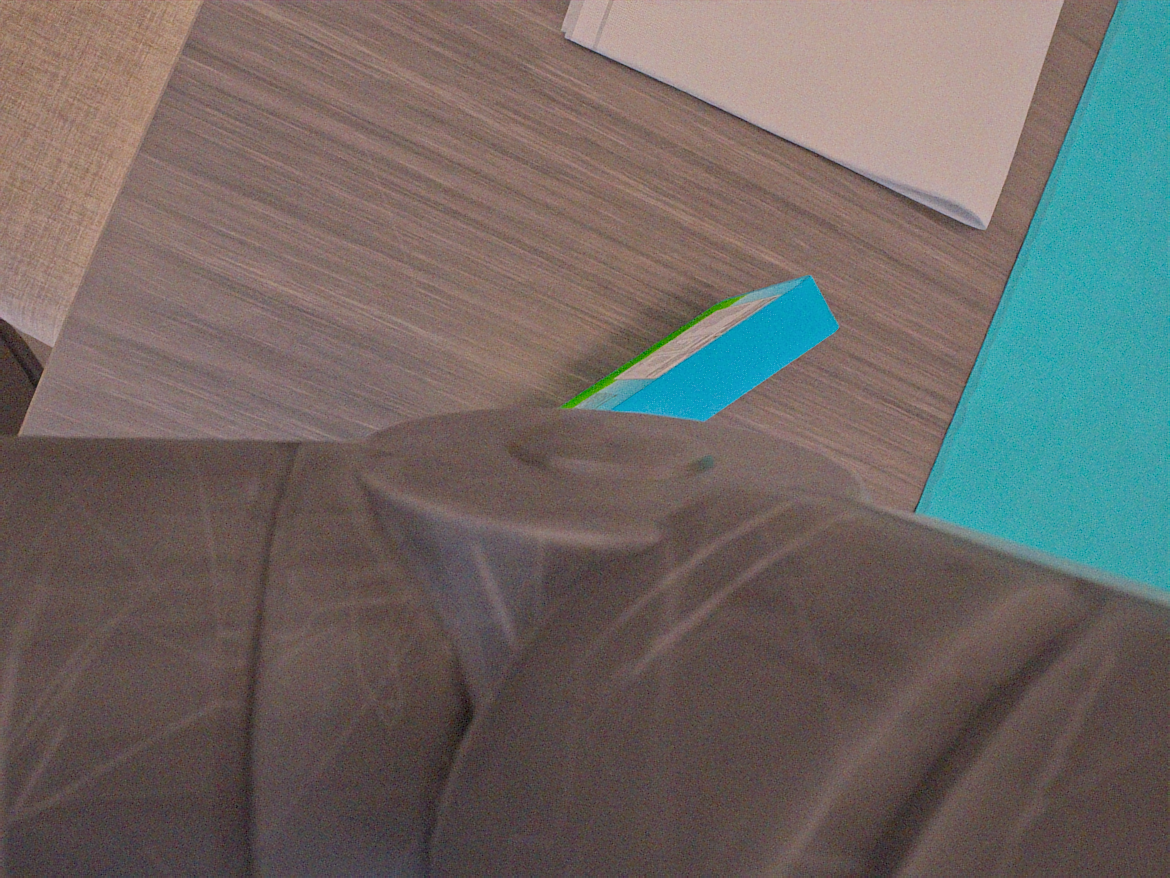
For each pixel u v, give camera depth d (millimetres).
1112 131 331
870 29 301
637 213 293
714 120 296
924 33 304
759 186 302
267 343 271
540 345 290
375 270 276
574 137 286
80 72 496
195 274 265
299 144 268
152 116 258
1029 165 325
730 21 290
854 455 319
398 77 272
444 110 276
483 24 277
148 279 262
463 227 281
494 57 278
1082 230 331
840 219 310
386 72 272
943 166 303
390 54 271
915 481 325
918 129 302
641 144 291
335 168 271
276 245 269
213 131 262
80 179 501
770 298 233
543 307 289
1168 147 337
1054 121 325
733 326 226
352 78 269
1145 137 334
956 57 304
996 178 311
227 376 269
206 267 265
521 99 281
